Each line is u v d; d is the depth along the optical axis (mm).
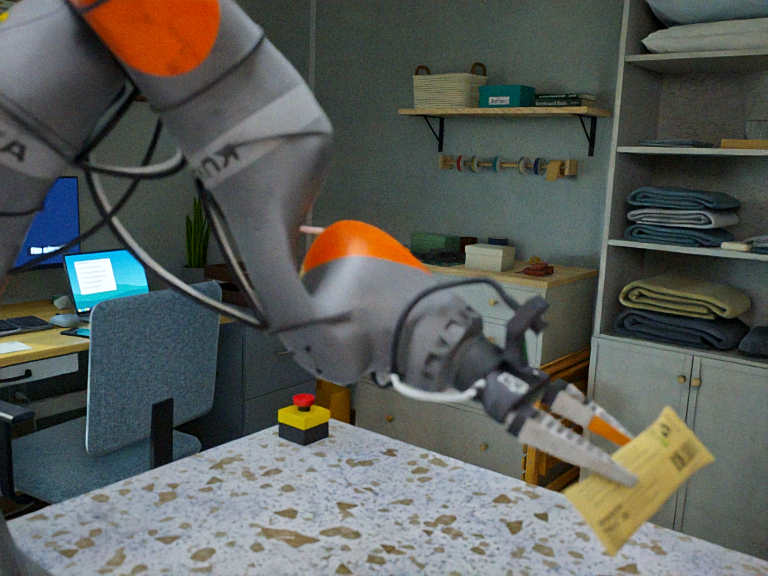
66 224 2601
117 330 1761
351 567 953
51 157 683
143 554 966
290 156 663
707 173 2647
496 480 1229
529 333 2679
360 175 3679
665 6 2340
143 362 1858
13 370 2040
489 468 2856
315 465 1262
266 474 1219
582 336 2943
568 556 999
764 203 2544
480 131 3230
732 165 2593
